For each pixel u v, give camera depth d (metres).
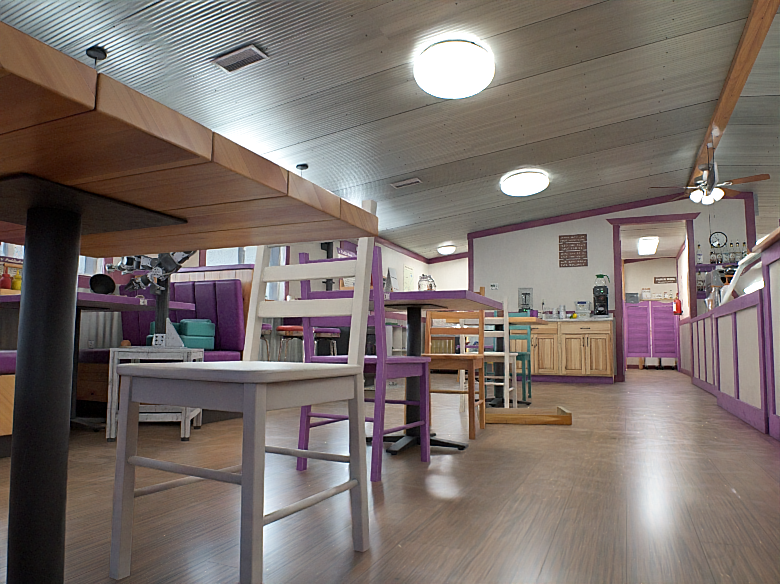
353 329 1.357
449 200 7.195
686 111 5.098
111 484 1.903
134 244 1.133
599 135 5.492
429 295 2.403
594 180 6.944
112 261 4.128
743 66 4.143
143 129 0.525
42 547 0.760
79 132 0.526
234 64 3.627
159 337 2.981
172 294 3.943
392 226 8.219
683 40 3.867
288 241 1.088
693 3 3.443
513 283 8.733
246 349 1.507
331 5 3.167
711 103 4.962
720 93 4.762
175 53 3.458
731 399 4.107
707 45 3.951
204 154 0.603
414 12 3.305
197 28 3.234
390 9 3.256
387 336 8.390
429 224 8.303
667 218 7.900
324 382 1.217
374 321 2.116
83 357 3.738
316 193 0.825
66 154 0.588
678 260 11.106
